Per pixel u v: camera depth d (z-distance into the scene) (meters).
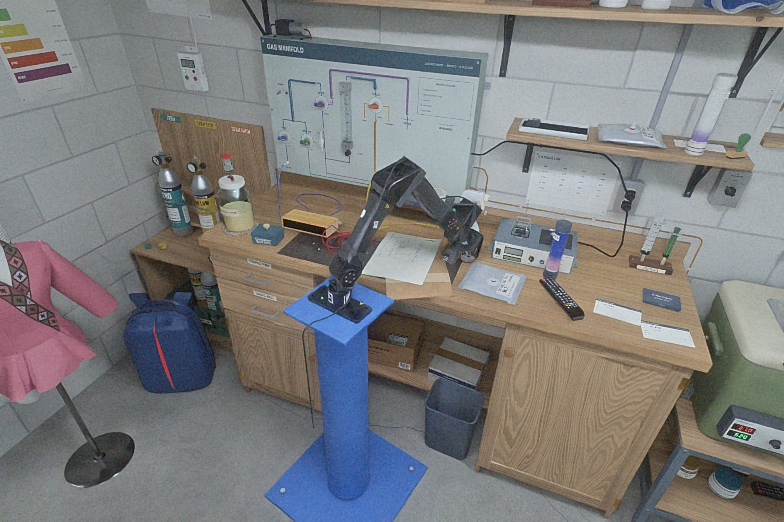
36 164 1.752
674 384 1.296
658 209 1.562
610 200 1.600
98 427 2.000
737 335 1.309
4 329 1.370
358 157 1.733
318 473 1.831
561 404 1.492
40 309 1.421
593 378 1.390
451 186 1.661
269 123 1.923
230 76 1.870
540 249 1.506
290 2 1.627
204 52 1.854
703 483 1.696
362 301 1.317
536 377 1.468
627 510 1.766
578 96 1.464
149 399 2.125
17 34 1.610
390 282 1.448
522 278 1.482
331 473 1.685
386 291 1.420
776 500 1.658
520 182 1.677
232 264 1.688
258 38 1.740
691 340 1.272
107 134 1.990
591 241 1.686
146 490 1.776
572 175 1.597
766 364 1.226
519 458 1.708
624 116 1.449
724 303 1.435
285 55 1.620
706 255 1.588
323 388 1.423
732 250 1.551
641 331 1.298
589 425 1.497
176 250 2.153
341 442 1.542
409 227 1.755
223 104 1.954
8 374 1.409
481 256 1.599
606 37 1.358
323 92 1.643
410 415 2.086
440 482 1.828
